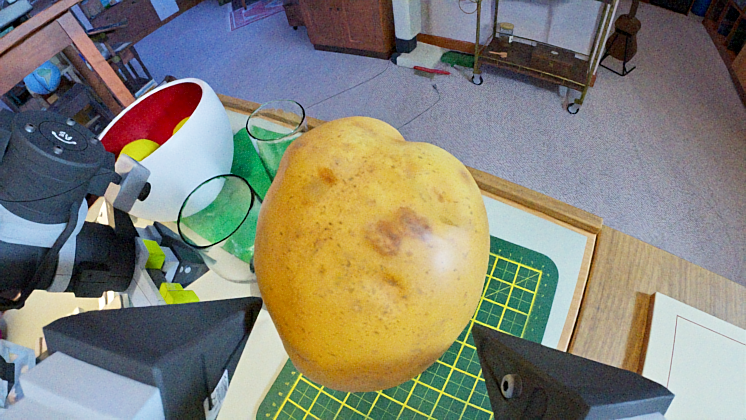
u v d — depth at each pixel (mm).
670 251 1146
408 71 2166
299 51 2622
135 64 3546
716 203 1233
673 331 236
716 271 1041
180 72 2911
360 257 66
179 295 191
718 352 212
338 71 2289
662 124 1610
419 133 1763
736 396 185
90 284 162
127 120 369
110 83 558
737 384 191
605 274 297
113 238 188
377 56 2315
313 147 79
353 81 2172
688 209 1247
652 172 1410
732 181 1290
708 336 223
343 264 66
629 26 1646
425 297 68
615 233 322
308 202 70
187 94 398
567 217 334
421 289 67
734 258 1051
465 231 73
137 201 298
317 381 79
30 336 328
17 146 101
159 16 4455
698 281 267
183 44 3513
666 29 2426
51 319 343
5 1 340
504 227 349
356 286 66
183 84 376
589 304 282
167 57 3345
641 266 293
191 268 249
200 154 322
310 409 260
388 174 72
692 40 2278
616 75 1951
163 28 4428
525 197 352
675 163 1422
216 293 345
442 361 274
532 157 1567
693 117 1621
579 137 1614
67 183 125
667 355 225
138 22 4181
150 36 4325
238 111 564
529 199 350
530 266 315
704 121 1589
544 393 57
